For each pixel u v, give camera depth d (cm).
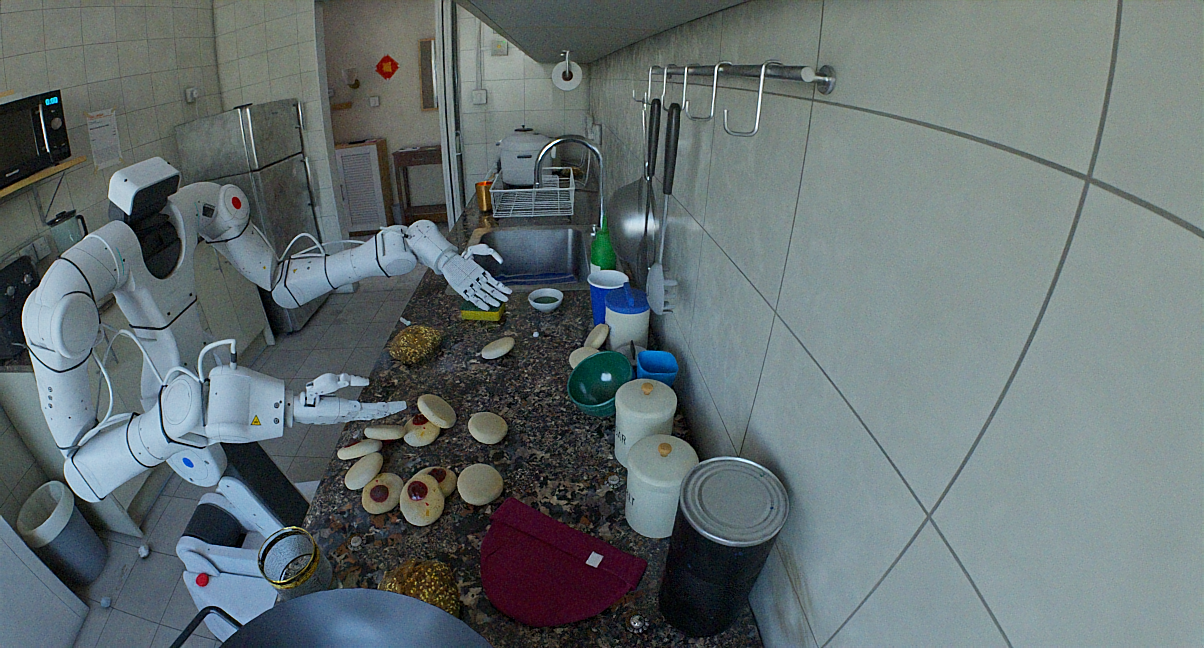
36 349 31.1
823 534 34.5
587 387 80.9
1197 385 7.9
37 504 80.5
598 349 95.4
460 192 278.6
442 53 226.1
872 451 28.6
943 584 20.5
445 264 99.9
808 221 36.2
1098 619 10.4
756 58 42.1
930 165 21.7
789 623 39.0
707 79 57.5
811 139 34.2
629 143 124.8
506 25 68.4
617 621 47.0
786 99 37.4
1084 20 10.0
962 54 17.4
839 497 32.5
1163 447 9.1
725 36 49.3
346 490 59.5
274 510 83.4
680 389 81.3
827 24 28.9
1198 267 7.7
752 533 35.6
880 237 27.1
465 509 59.4
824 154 32.6
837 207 31.8
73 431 37.7
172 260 57.8
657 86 86.9
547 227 161.1
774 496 39.1
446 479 61.4
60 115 76.5
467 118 260.4
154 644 84.7
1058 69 12.1
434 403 71.9
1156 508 9.0
